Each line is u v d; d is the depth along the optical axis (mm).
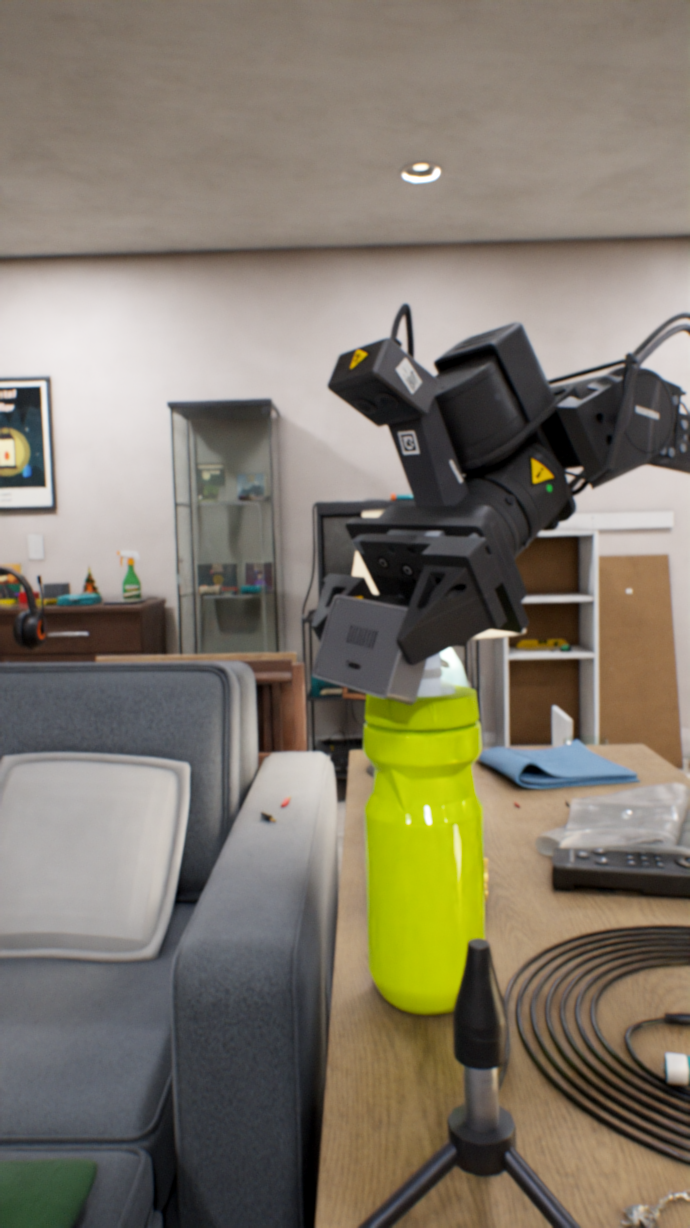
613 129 2803
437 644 435
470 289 3855
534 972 562
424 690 517
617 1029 499
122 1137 926
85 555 3979
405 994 510
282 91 2515
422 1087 451
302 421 3914
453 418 484
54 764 1463
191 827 1483
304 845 1233
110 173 3036
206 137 2787
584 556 3806
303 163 2995
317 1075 1021
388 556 475
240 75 2424
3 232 3572
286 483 3937
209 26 2192
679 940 607
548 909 663
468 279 3852
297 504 3943
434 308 3864
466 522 445
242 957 915
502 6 2140
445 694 551
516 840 816
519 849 792
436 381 463
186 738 1502
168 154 2900
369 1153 403
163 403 3918
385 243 3820
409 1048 486
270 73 2418
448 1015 519
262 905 1021
